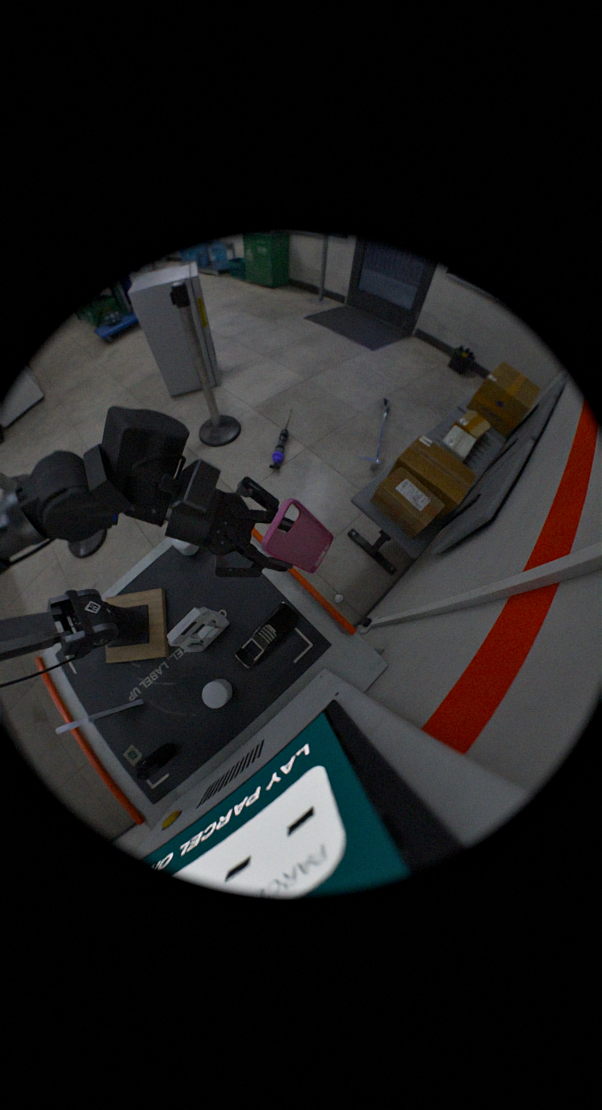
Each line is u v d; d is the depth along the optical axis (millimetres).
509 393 997
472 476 898
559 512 304
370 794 88
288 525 340
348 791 99
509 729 147
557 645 164
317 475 1561
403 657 448
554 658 158
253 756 295
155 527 1424
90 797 920
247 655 450
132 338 2226
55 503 155
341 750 140
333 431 1692
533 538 335
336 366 1975
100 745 395
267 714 434
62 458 174
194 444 1634
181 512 219
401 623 635
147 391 1849
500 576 355
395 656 485
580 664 130
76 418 1767
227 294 2613
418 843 53
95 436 1681
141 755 393
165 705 430
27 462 1616
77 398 1868
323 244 1868
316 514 1470
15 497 146
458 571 562
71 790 919
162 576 511
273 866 80
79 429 1717
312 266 2316
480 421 1119
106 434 187
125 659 439
